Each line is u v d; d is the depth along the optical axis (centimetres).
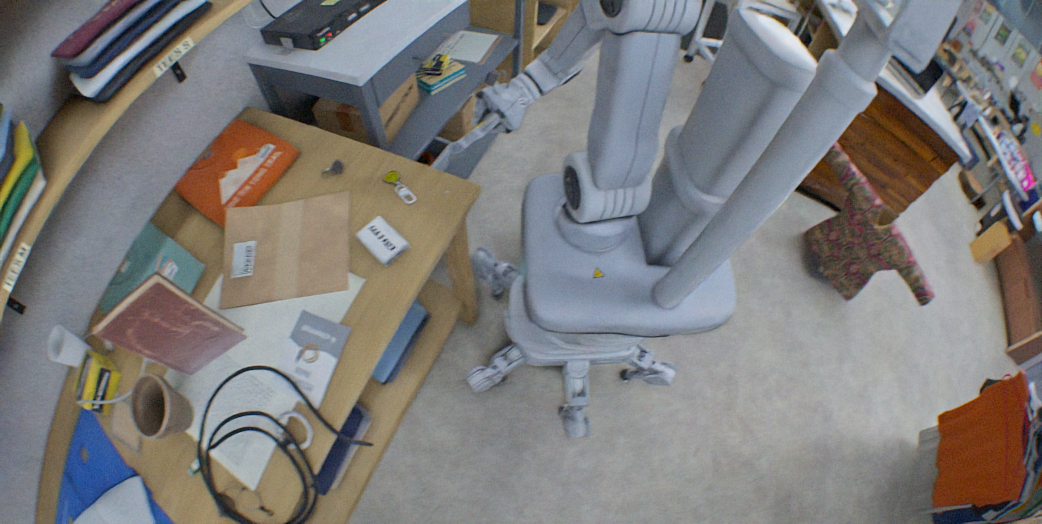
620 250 67.6
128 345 37.2
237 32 70.9
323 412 52.7
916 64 13.3
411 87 111.1
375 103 78.6
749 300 147.3
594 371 132.6
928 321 142.8
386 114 101.3
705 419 124.2
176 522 39.0
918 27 11.4
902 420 116.7
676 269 54.8
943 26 9.7
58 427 39.5
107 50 26.3
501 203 164.4
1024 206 149.2
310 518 83.6
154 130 61.0
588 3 43.1
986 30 223.1
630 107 43.4
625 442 120.7
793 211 172.2
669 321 62.5
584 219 58.7
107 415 45.2
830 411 123.0
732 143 43.1
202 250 64.6
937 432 84.3
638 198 57.0
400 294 62.7
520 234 157.6
